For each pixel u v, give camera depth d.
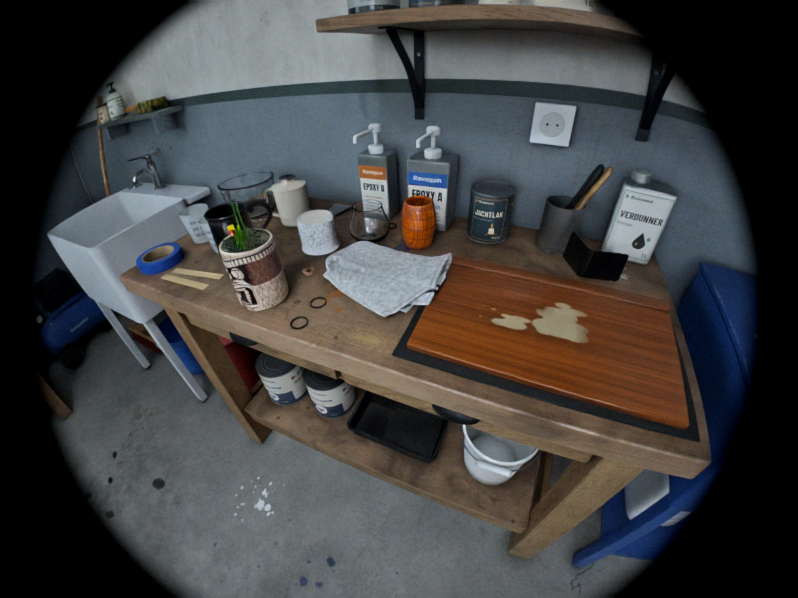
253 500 1.090
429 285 0.578
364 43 0.686
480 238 0.743
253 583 0.882
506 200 0.680
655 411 0.376
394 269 0.622
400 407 1.070
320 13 0.674
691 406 0.387
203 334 0.892
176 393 1.464
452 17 0.429
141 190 1.255
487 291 0.583
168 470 1.169
